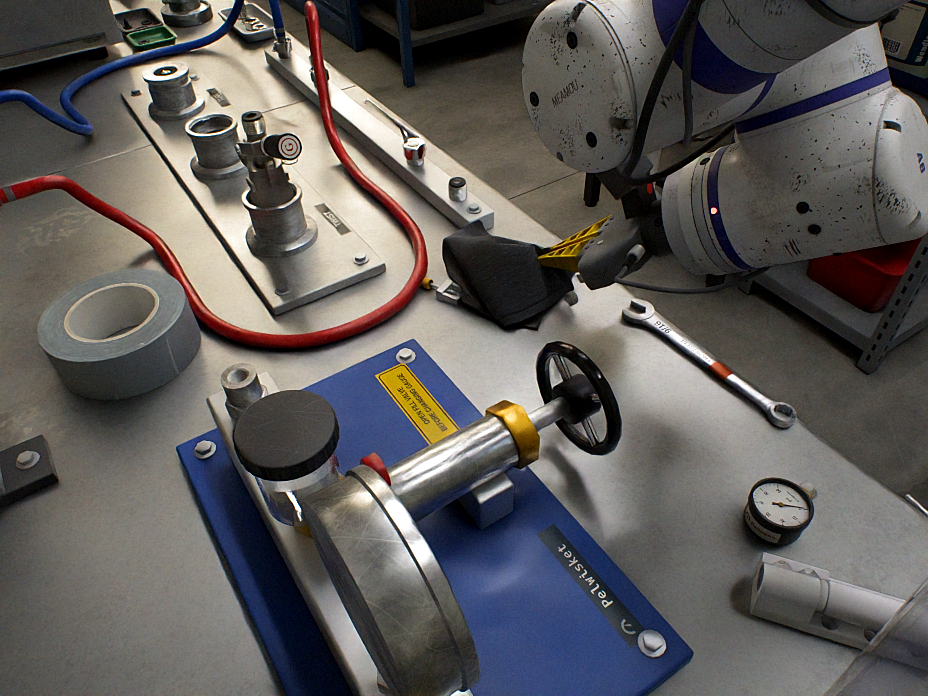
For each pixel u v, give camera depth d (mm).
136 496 561
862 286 1840
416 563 262
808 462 566
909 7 1508
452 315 707
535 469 569
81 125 971
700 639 467
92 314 674
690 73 352
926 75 1573
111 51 1234
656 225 588
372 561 261
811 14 306
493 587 483
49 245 815
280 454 365
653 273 2178
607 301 715
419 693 264
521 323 690
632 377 639
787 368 1873
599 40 369
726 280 2144
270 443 370
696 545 516
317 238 789
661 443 584
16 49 1111
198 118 888
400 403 605
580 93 397
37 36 1116
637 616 465
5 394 646
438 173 863
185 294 666
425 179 853
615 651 449
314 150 958
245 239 791
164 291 666
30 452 574
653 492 550
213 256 790
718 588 492
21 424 619
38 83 1144
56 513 552
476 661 272
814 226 481
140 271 690
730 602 485
